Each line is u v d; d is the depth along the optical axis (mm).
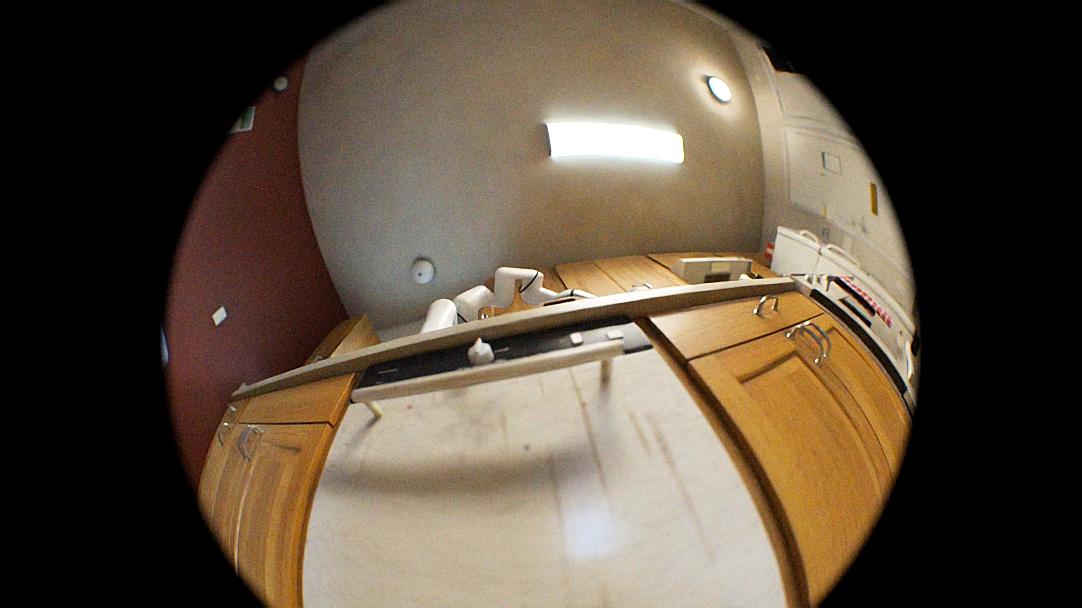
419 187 1377
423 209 1492
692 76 761
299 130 562
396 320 2020
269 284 842
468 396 345
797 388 222
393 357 456
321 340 1452
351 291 1742
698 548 131
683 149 1283
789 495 119
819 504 83
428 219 1550
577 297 823
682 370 339
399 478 236
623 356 369
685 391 290
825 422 153
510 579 142
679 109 1070
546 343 419
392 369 422
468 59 727
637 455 233
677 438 237
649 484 202
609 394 312
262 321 791
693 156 1370
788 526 93
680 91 929
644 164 1454
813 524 68
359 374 456
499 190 1515
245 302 613
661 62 725
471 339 460
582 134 1240
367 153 1065
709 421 256
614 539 164
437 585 131
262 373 762
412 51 506
